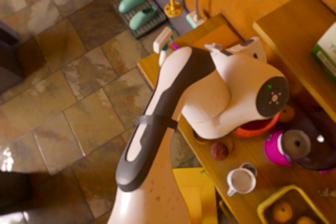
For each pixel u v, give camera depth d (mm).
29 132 1793
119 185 286
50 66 1937
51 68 1931
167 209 274
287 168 809
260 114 359
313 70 483
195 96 352
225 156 830
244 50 461
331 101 462
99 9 2042
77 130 1752
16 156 1750
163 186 279
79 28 2010
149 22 1932
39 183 1673
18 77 1870
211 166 839
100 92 1818
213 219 1470
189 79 331
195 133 863
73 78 1879
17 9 2149
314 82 476
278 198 722
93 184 1627
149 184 272
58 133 1762
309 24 513
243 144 848
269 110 358
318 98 475
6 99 1898
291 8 529
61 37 2006
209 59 349
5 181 1463
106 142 1702
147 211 266
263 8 733
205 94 356
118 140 1696
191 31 1002
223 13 997
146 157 278
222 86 375
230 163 835
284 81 355
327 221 686
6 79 1821
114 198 1586
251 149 840
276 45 508
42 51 1988
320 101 475
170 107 310
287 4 533
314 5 525
